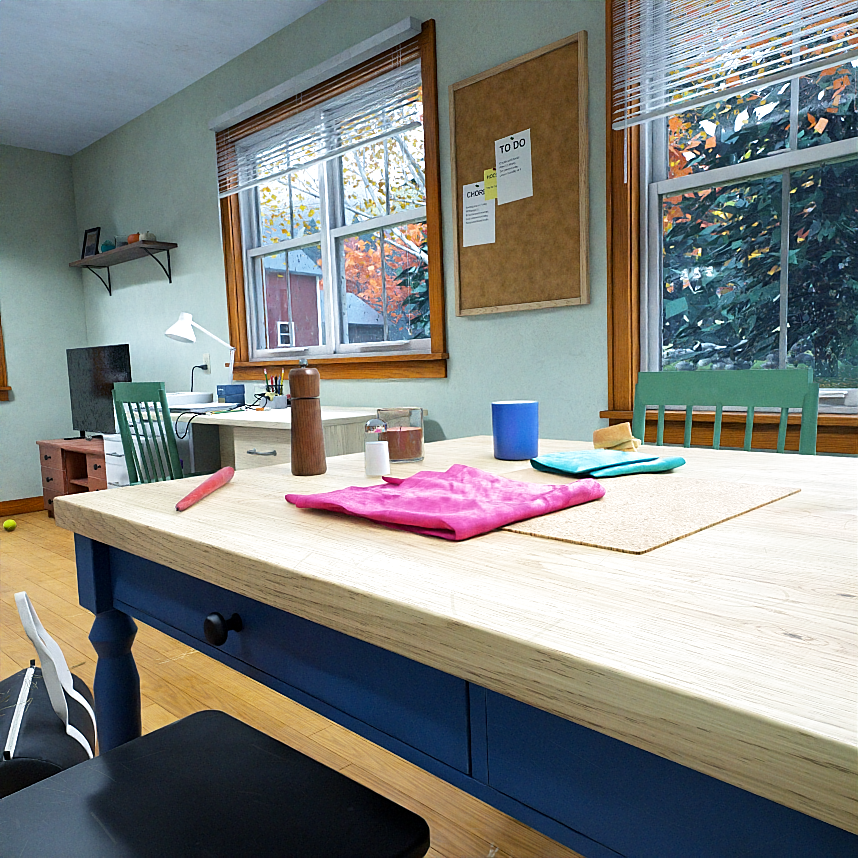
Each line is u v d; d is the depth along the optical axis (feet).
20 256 16.065
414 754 1.919
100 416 14.824
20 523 15.196
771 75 5.922
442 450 4.576
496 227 8.221
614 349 7.307
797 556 1.977
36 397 16.388
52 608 9.603
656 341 7.237
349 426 8.337
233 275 12.276
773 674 1.268
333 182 10.744
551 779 1.592
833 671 1.275
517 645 1.459
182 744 3.025
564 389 7.827
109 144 15.228
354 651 2.053
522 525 2.400
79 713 5.255
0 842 2.464
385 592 1.781
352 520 2.616
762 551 2.035
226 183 12.134
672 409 7.128
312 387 3.696
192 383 13.170
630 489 2.976
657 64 7.119
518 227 8.006
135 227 14.771
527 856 4.509
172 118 13.278
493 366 8.497
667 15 6.518
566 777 1.562
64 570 11.426
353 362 10.184
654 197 7.121
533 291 7.941
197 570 2.412
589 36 7.254
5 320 15.910
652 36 7.125
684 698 1.213
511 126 7.952
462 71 8.426
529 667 1.442
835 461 3.591
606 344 7.418
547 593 1.731
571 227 7.532
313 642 2.194
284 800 2.609
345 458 4.355
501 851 4.560
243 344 12.439
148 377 15.018
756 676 1.262
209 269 12.883
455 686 1.777
